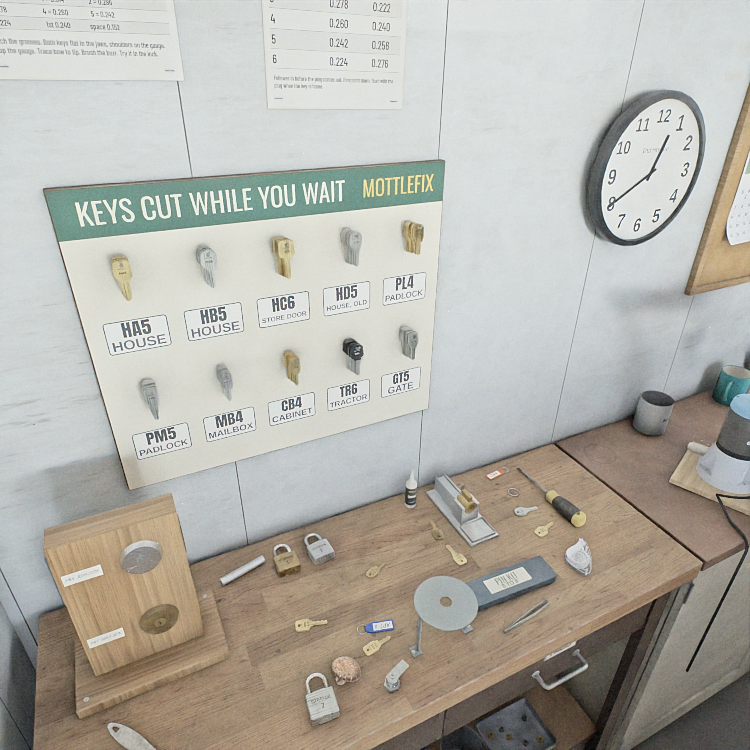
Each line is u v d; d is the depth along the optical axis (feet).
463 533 3.784
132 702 2.795
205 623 3.115
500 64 2.956
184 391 2.966
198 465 3.222
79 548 2.454
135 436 2.960
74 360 2.683
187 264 2.665
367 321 3.283
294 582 3.443
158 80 2.311
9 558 3.013
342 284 3.093
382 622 3.190
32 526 2.986
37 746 2.614
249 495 3.555
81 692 2.772
